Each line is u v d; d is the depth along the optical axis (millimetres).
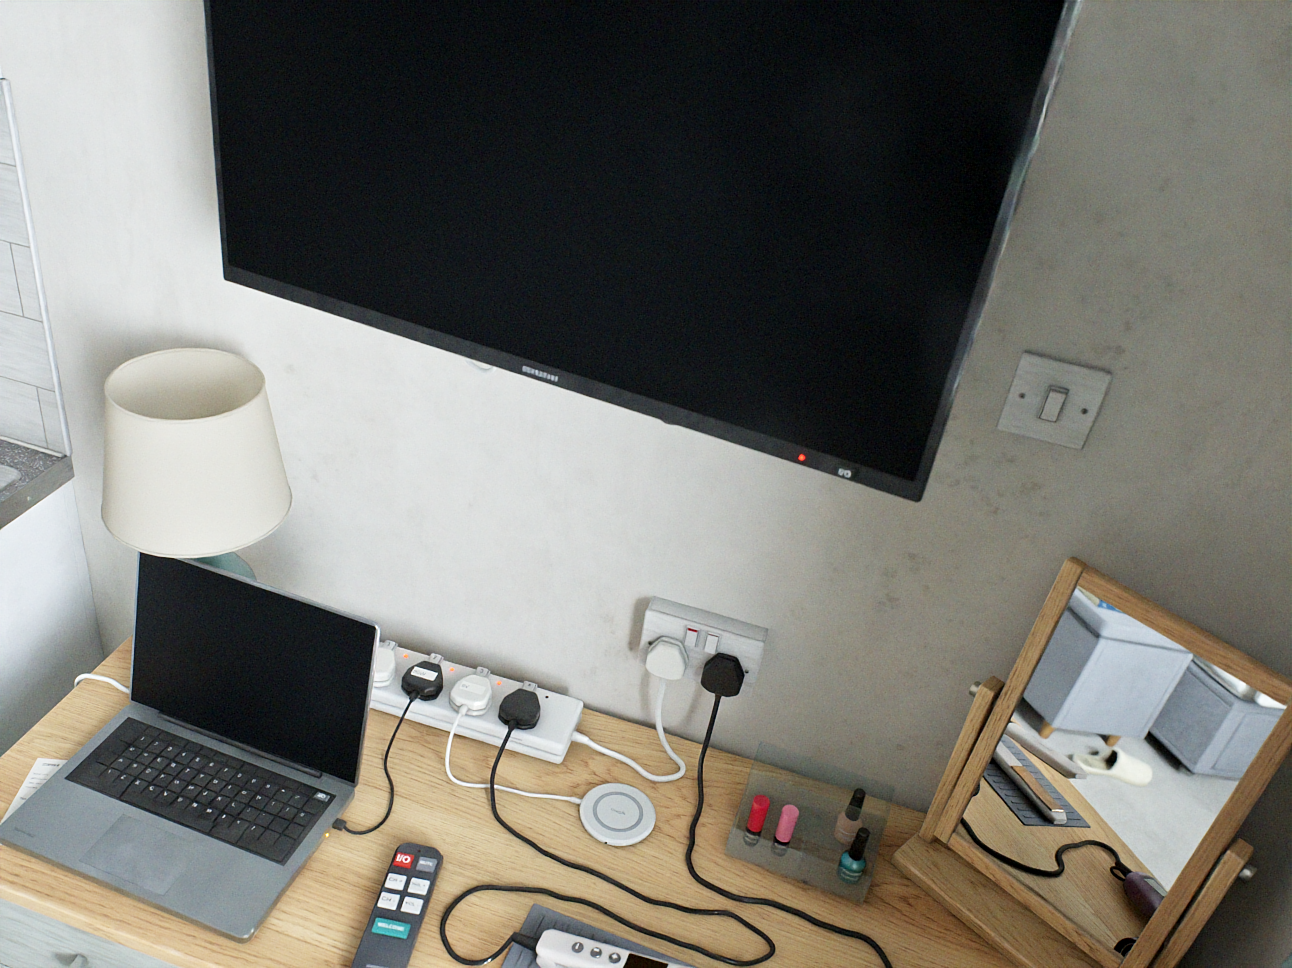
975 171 801
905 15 769
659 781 1352
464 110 932
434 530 1388
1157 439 1071
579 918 1182
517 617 1422
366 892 1173
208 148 1203
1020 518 1154
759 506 1236
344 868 1194
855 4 778
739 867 1265
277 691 1261
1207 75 905
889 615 1261
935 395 894
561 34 869
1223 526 1096
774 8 800
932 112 793
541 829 1272
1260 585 1116
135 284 1325
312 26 949
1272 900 1138
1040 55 749
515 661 1463
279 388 1343
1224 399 1033
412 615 1473
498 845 1246
